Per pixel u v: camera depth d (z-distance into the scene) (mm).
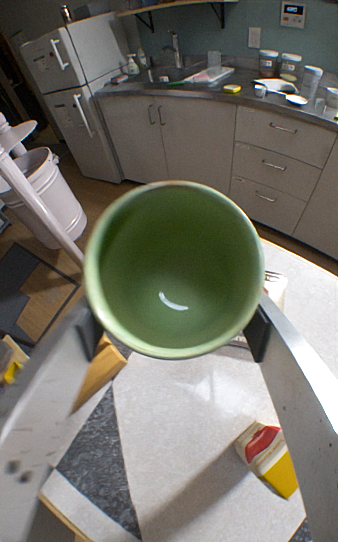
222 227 111
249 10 560
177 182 91
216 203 93
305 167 826
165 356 92
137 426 241
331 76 649
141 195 95
